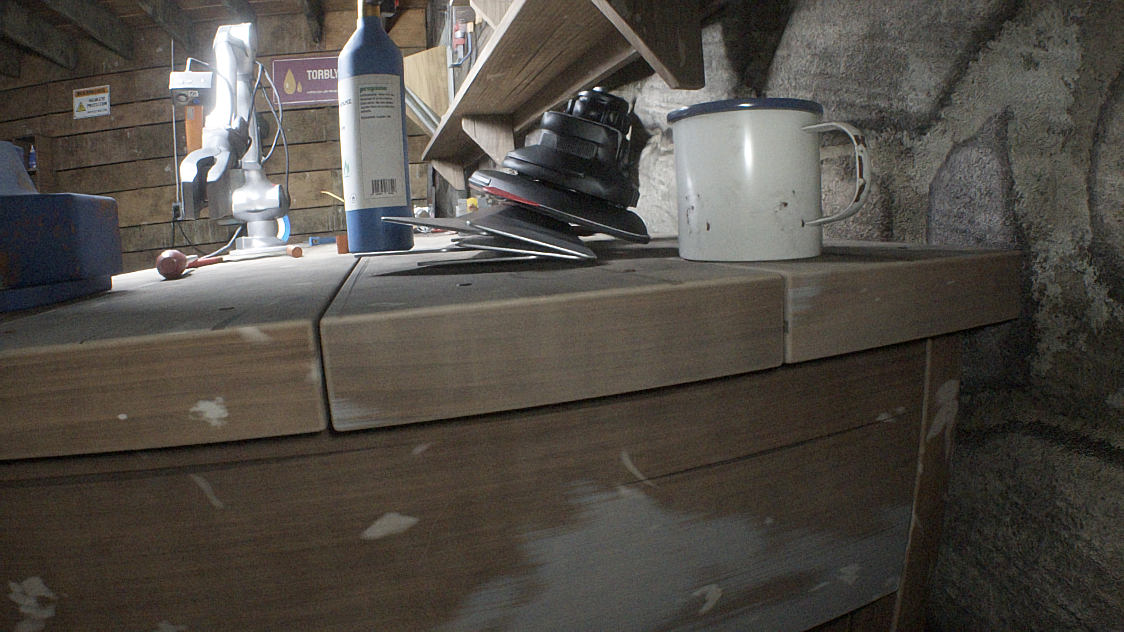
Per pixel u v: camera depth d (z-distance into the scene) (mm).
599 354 221
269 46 3291
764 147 283
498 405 213
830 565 316
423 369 203
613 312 221
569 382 219
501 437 250
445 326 204
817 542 310
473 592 255
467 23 1641
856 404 305
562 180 383
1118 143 241
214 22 3170
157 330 187
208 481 217
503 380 212
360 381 198
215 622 222
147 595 213
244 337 187
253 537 224
